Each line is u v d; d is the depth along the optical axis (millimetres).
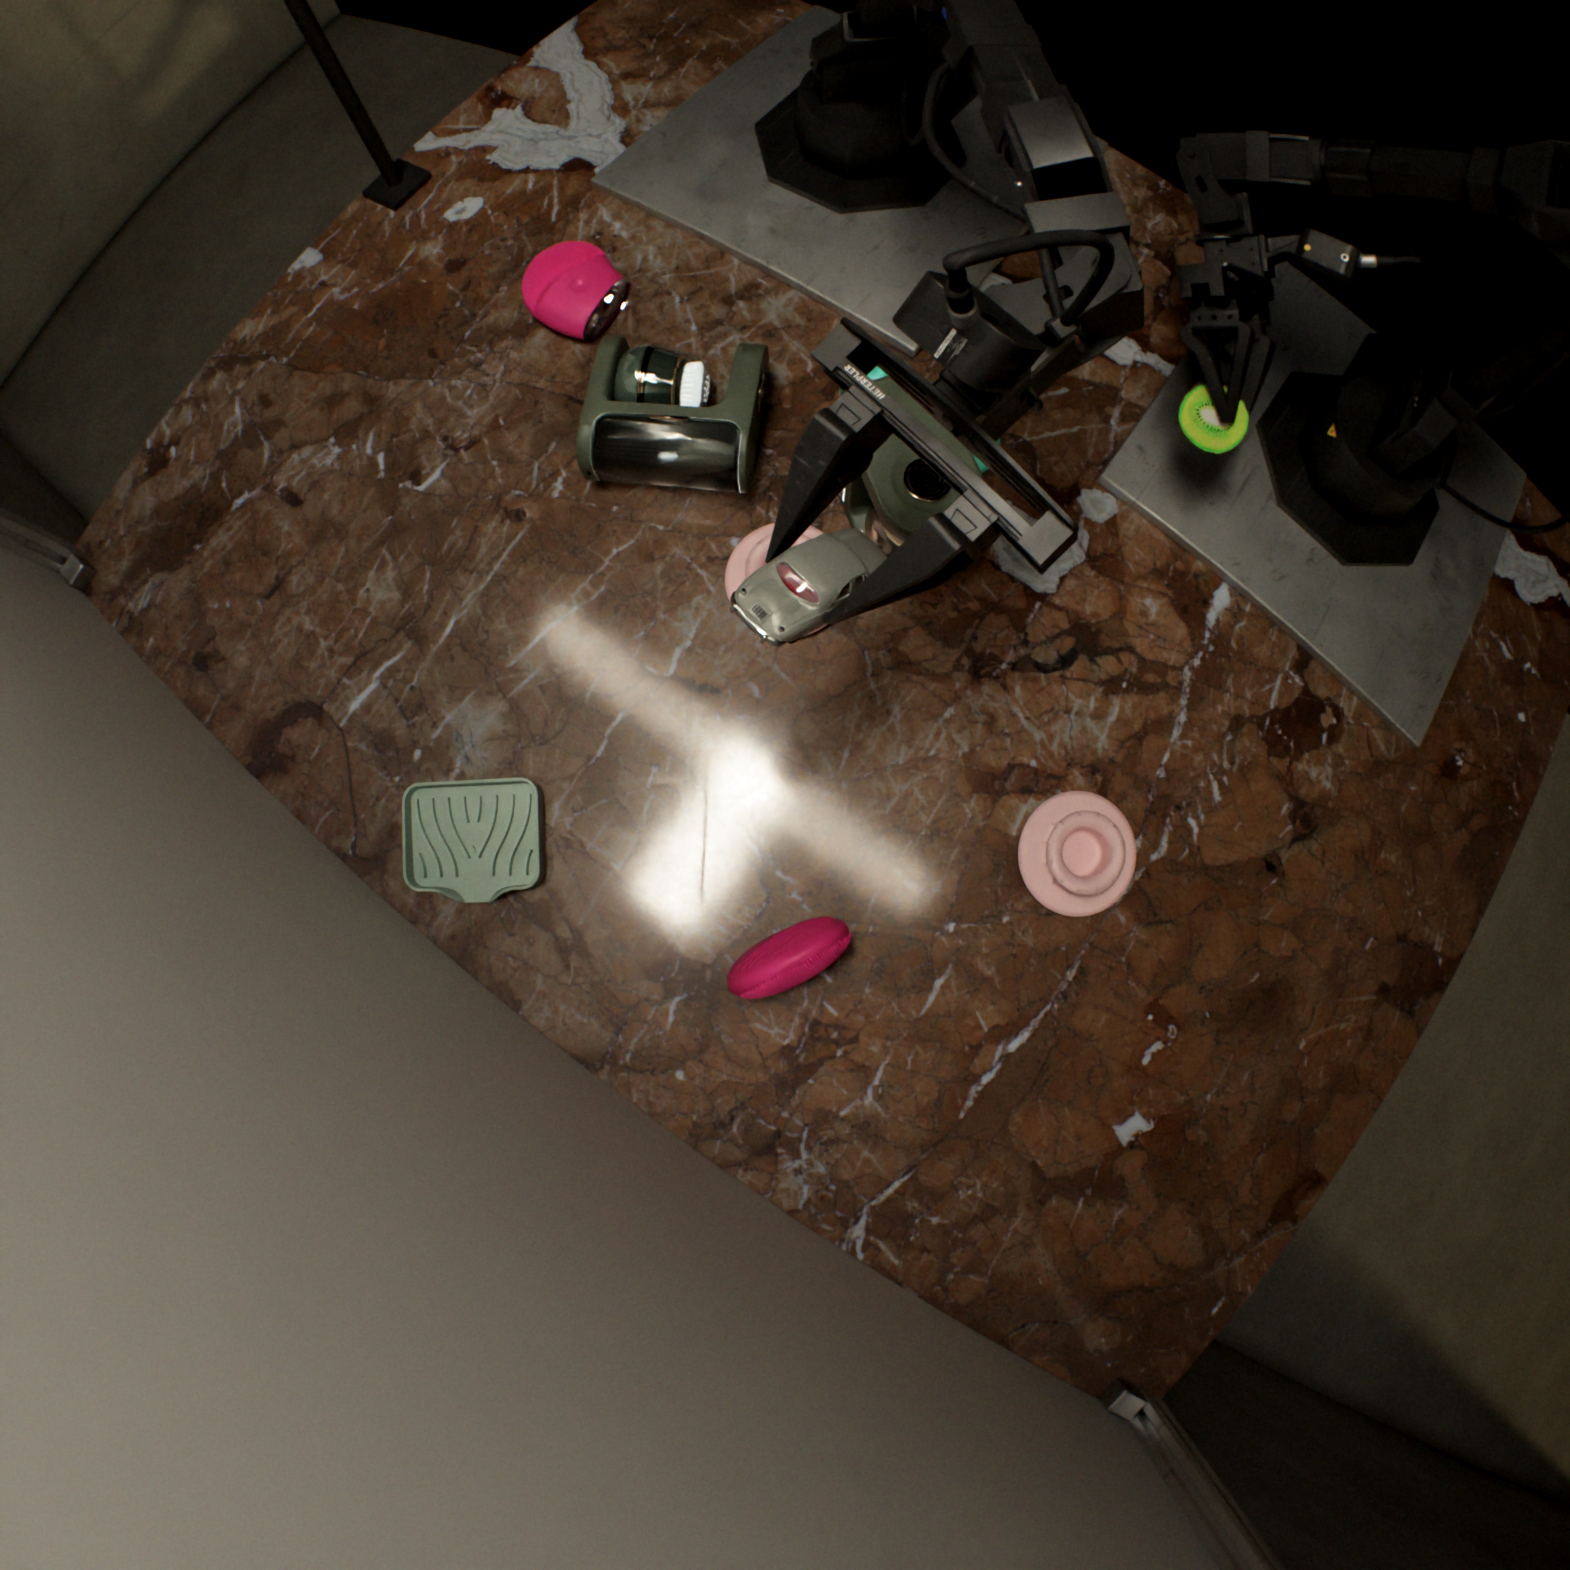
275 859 631
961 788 753
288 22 1722
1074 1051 733
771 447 780
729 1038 737
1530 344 462
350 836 754
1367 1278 1529
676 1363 395
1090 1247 718
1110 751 755
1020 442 779
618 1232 496
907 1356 575
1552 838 1606
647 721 760
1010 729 757
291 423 790
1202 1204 719
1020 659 762
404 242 808
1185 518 756
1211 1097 728
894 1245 720
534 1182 485
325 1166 351
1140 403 783
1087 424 781
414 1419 246
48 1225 195
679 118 802
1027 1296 714
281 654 769
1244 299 565
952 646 763
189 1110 308
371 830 754
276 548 778
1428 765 751
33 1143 218
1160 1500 530
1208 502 758
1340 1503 837
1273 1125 724
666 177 793
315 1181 335
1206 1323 708
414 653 767
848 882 747
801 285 781
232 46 1634
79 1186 221
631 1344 388
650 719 760
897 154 748
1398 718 739
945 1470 433
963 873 747
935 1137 728
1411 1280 1525
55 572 749
